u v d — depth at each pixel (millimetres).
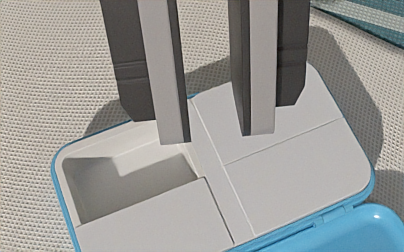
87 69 180
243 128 113
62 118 173
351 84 174
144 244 139
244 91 106
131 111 112
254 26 97
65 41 184
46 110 174
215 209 143
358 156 147
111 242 139
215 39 182
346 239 149
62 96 176
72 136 170
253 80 105
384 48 179
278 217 140
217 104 155
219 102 155
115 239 140
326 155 147
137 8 97
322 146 149
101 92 176
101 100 175
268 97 108
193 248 138
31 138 170
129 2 96
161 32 96
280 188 144
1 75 179
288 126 151
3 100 176
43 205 161
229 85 157
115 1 95
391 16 186
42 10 190
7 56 182
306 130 151
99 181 160
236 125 152
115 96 175
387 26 184
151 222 141
